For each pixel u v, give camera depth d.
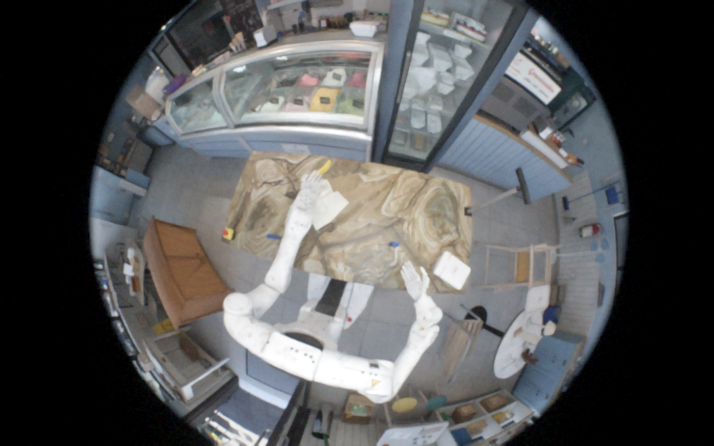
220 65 0.654
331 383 0.246
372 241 0.889
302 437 0.562
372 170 0.995
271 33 0.569
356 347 1.315
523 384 0.734
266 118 1.121
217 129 1.144
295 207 0.610
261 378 1.137
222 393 0.708
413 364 0.429
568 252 1.191
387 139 1.234
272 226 0.911
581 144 0.847
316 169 1.000
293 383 1.154
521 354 0.574
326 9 1.214
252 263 1.522
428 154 1.330
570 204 1.254
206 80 0.708
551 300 1.153
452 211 0.929
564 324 0.788
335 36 0.613
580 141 0.855
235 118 1.024
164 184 1.842
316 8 1.152
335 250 0.878
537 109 0.570
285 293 1.453
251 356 1.221
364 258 0.867
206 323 1.285
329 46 0.616
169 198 1.751
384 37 0.604
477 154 1.330
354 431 0.778
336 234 0.900
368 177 0.983
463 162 1.536
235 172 1.808
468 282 1.457
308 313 0.559
